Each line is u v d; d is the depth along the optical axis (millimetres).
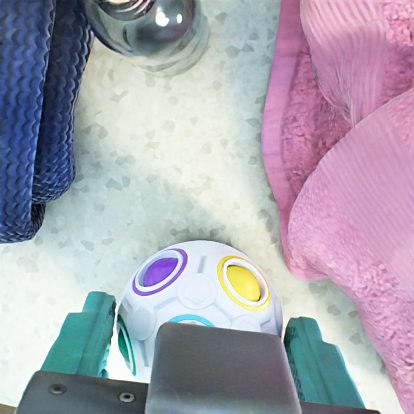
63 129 249
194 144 282
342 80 237
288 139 272
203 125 280
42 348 302
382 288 224
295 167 272
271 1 271
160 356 135
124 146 285
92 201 290
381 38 221
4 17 231
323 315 284
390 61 222
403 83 224
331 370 203
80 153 288
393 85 225
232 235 284
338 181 227
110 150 286
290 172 273
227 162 281
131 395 156
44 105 247
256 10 272
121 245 291
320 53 235
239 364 136
